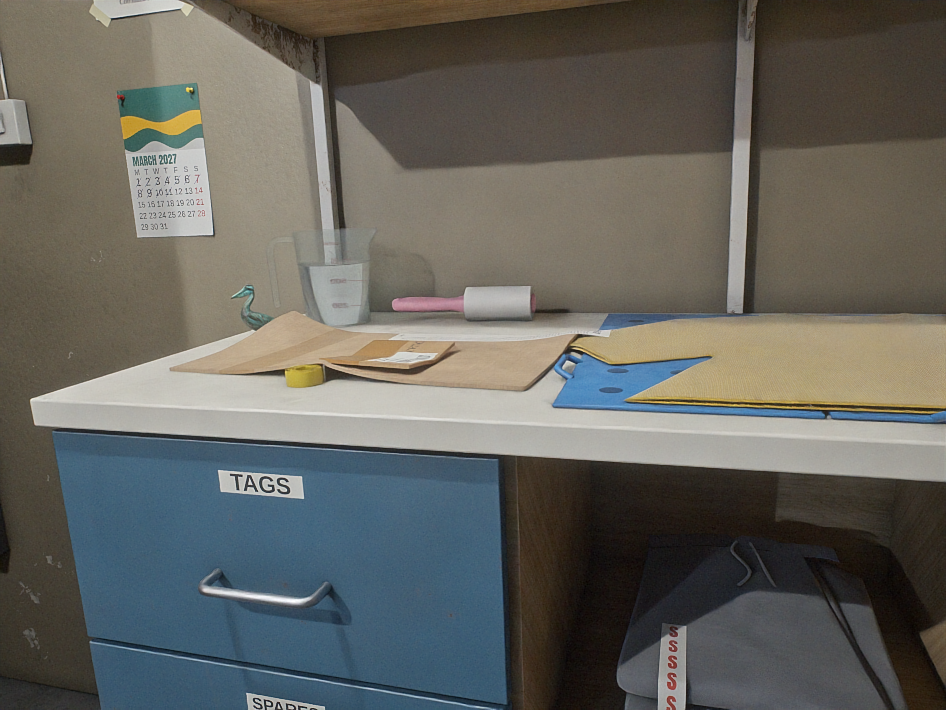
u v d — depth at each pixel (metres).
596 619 0.996
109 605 0.748
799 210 0.991
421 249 1.161
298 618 0.680
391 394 0.664
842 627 0.776
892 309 0.985
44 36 1.273
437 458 0.600
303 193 1.198
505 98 1.070
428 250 1.158
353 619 0.662
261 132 1.195
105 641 0.768
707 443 0.525
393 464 0.613
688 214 1.033
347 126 1.150
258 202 1.225
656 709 0.708
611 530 1.164
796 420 0.539
